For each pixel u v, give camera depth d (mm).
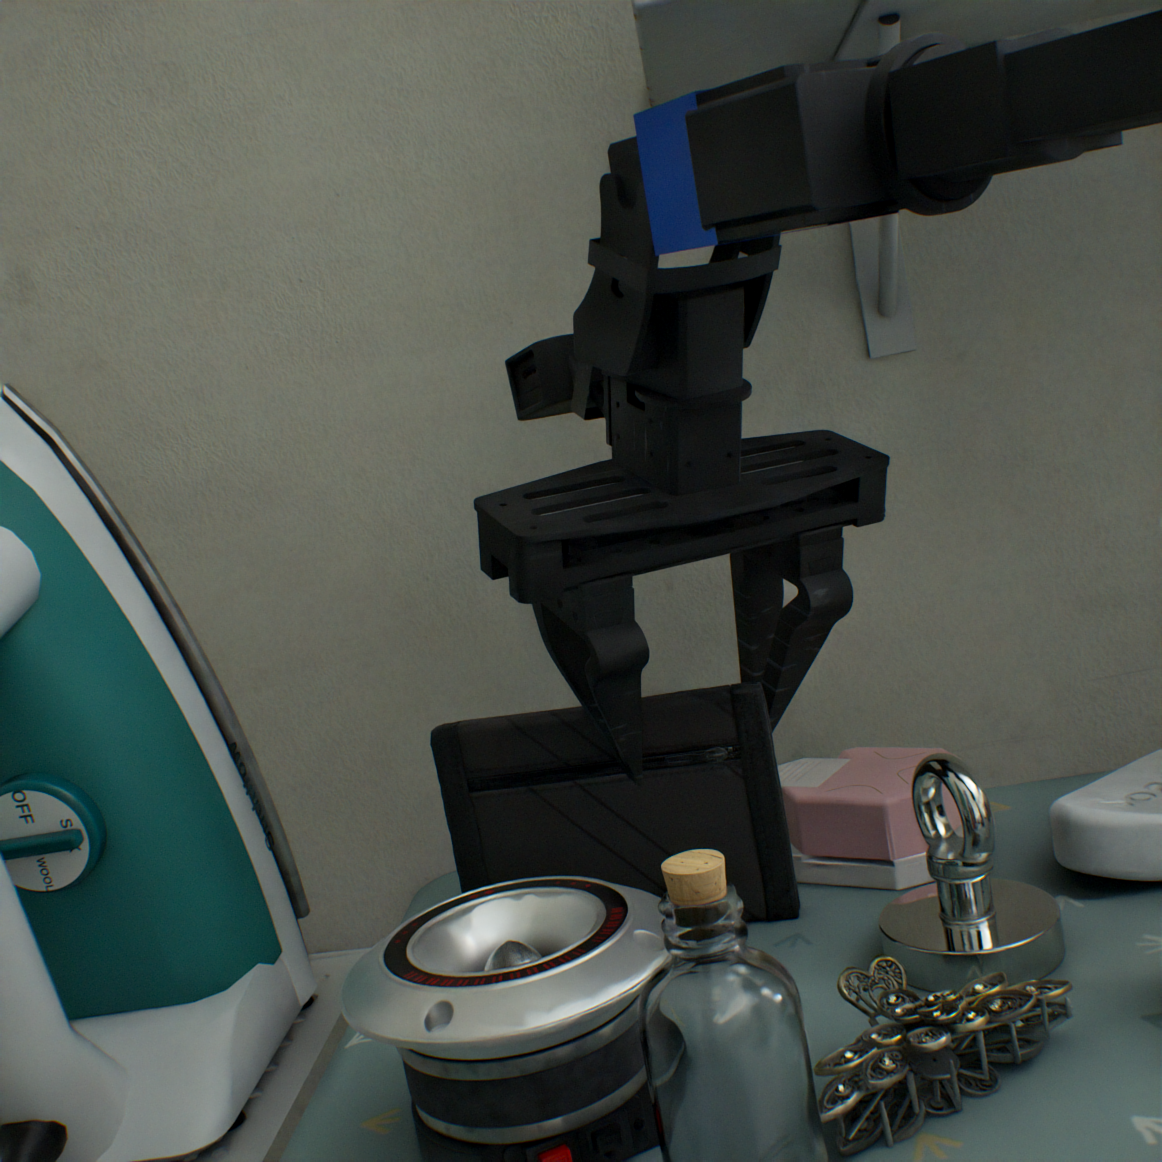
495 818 538
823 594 498
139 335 658
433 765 680
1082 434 632
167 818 505
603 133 627
